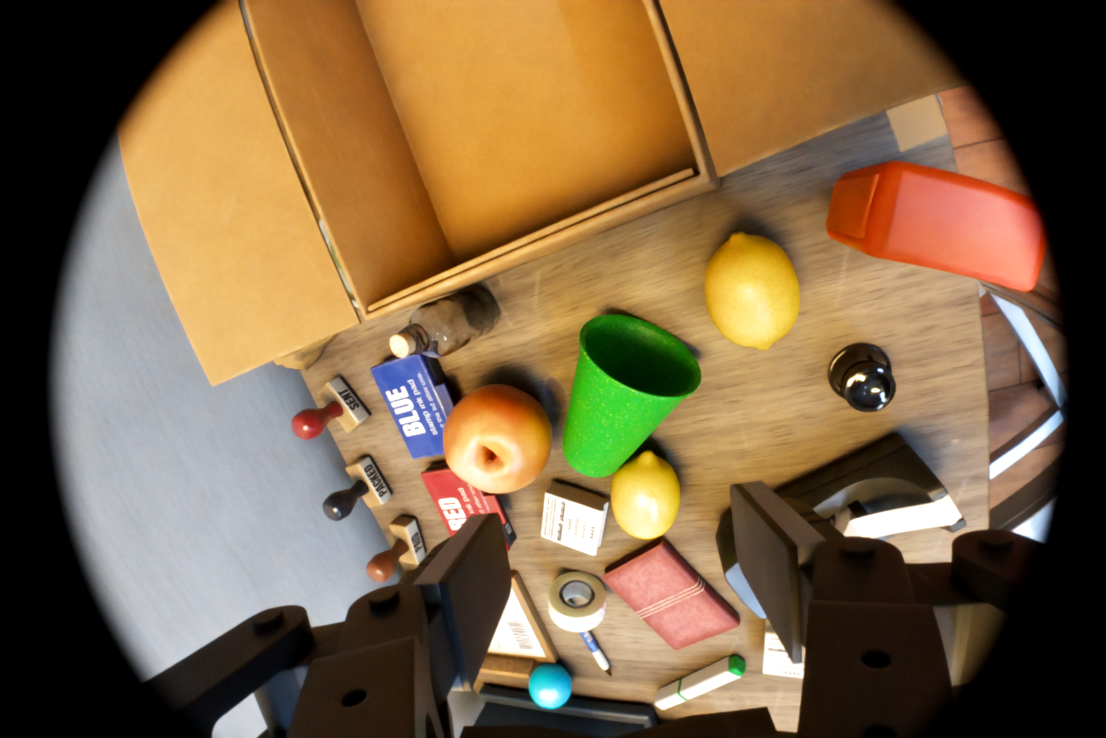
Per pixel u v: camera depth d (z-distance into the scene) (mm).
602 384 267
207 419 407
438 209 346
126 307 356
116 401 337
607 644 465
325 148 260
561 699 470
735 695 427
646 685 469
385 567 454
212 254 245
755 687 414
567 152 295
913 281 250
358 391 462
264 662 57
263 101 234
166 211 235
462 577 82
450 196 338
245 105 232
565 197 307
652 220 295
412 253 314
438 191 340
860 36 100
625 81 265
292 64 246
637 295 317
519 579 470
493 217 331
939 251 122
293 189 247
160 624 326
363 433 483
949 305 246
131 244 365
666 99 261
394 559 468
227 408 427
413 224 321
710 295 259
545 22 267
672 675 448
